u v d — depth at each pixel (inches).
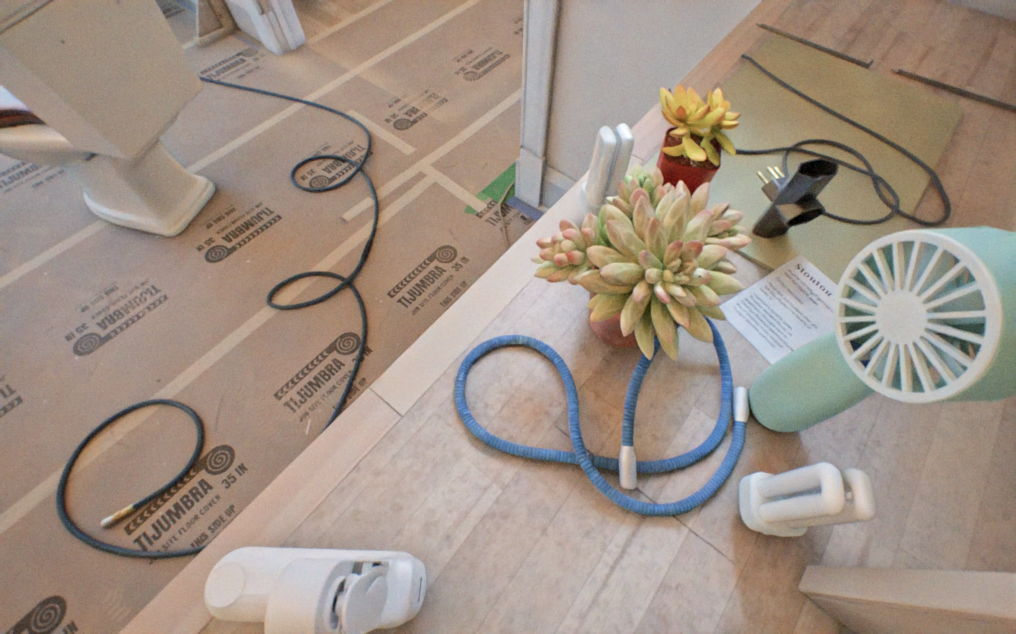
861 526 11.90
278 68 82.12
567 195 17.85
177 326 54.99
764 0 25.83
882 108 20.63
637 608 10.92
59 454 47.15
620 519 11.91
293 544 11.52
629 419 12.02
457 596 10.99
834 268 15.97
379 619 9.09
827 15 25.08
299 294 57.55
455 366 14.07
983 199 18.03
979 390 7.20
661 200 11.19
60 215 63.71
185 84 49.17
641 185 11.85
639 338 11.22
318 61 83.39
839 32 24.20
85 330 54.55
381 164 69.78
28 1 34.94
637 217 10.67
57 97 38.38
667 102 13.83
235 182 67.43
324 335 54.63
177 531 43.65
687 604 10.97
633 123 45.89
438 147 71.92
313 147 71.54
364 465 12.53
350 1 94.47
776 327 14.88
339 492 12.16
